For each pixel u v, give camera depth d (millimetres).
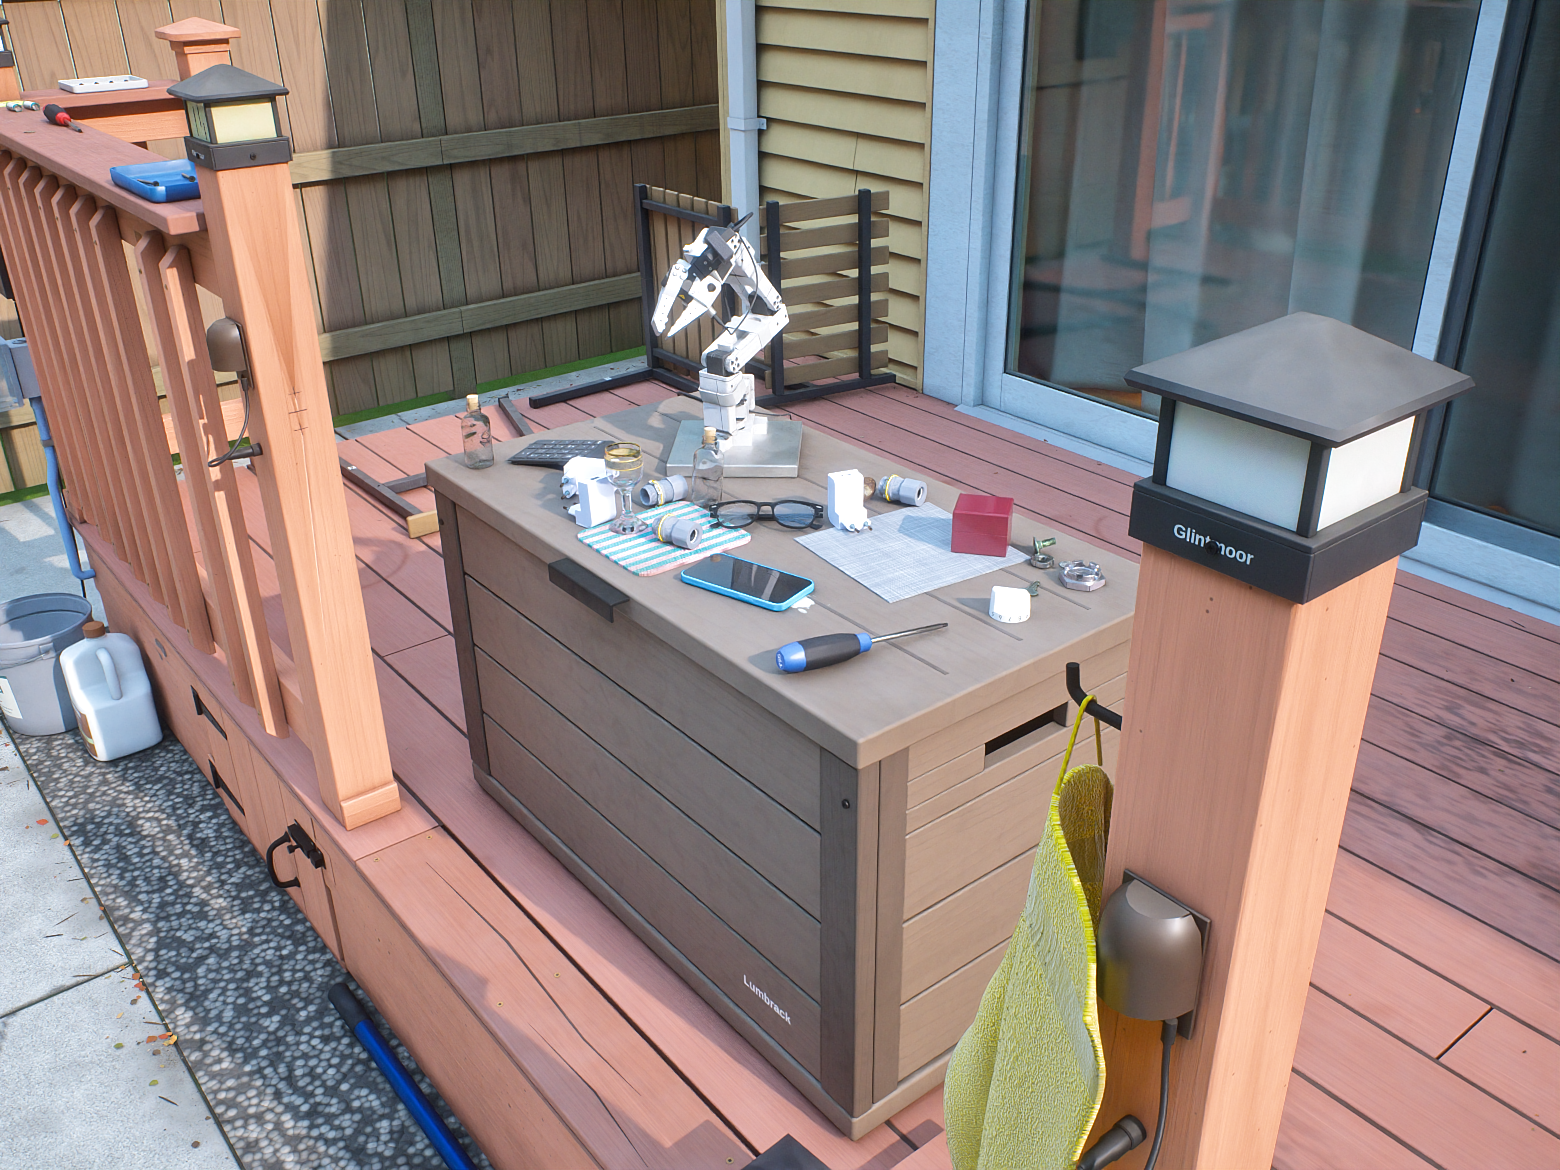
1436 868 1969
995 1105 917
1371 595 661
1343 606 646
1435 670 2466
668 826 1675
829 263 3686
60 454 2936
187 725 2903
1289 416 581
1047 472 3331
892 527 1706
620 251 5355
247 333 1741
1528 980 1765
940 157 3552
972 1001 1599
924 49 3505
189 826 2782
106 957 2435
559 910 1912
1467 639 2566
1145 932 713
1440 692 2398
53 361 2674
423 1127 2057
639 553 1644
